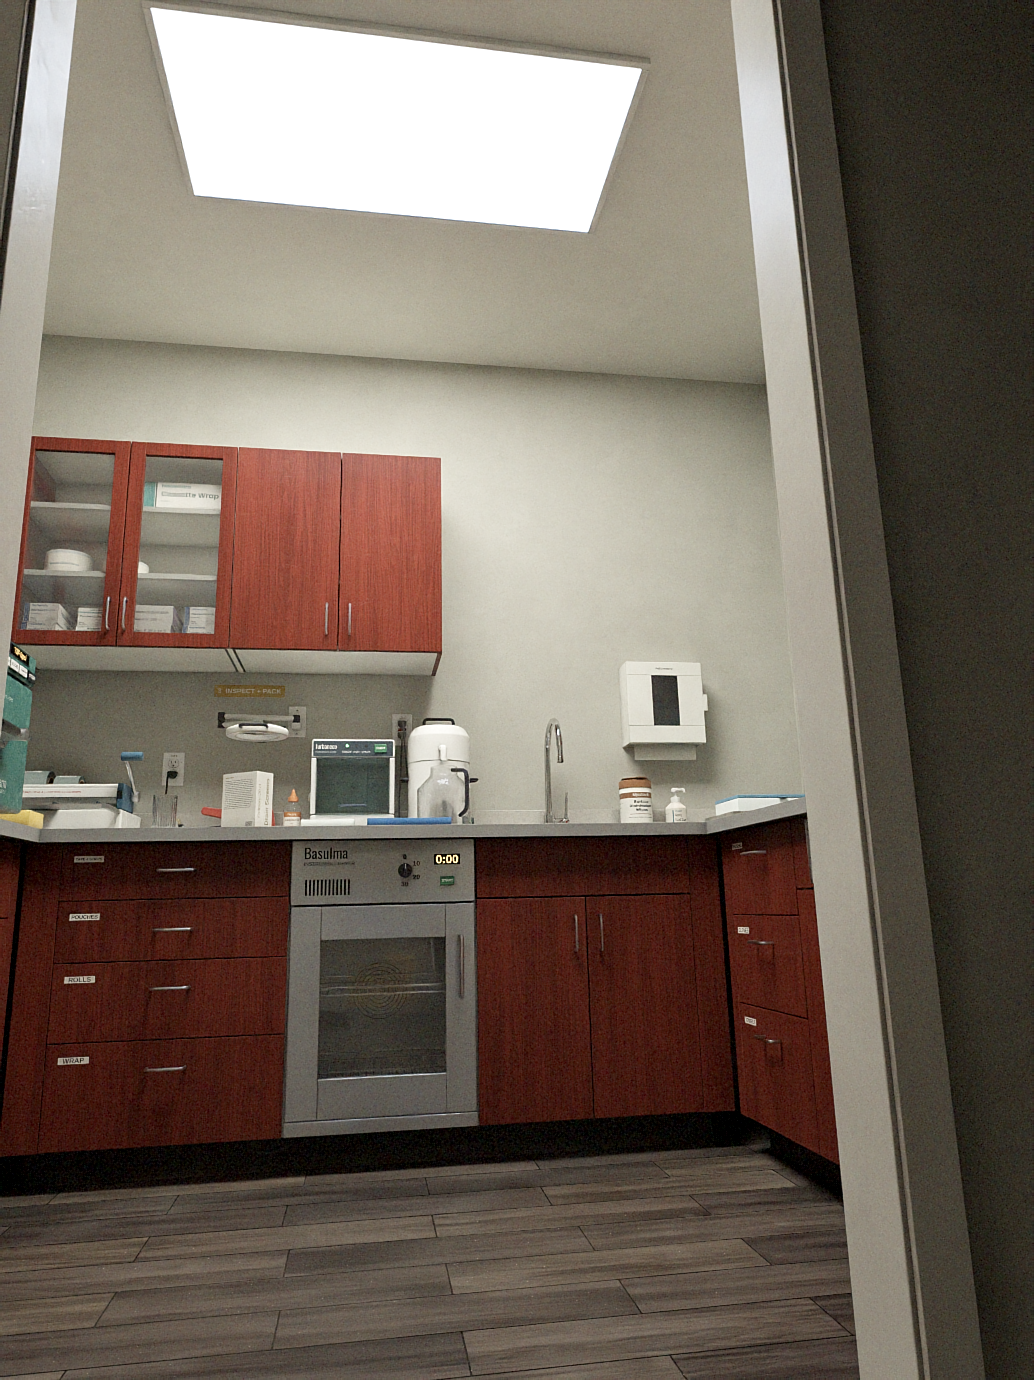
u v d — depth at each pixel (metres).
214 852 2.568
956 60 1.301
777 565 3.706
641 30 2.299
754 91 1.324
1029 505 1.150
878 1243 0.969
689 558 3.651
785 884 2.338
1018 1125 0.971
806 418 1.153
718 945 2.734
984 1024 0.990
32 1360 1.464
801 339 1.169
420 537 3.140
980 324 1.202
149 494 3.119
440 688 3.371
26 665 2.416
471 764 3.326
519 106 2.489
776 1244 1.879
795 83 1.230
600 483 3.663
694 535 3.677
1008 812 1.051
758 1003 2.489
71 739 3.128
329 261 3.089
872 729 1.035
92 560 3.113
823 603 1.104
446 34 2.287
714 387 3.848
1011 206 1.256
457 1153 2.566
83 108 2.481
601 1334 1.505
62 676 3.170
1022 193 1.265
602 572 3.578
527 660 3.449
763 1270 1.749
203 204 2.828
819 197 1.194
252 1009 2.492
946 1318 0.905
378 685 3.337
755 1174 2.363
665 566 3.626
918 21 1.307
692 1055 2.650
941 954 1.000
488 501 3.569
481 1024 2.577
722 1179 2.327
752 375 3.822
